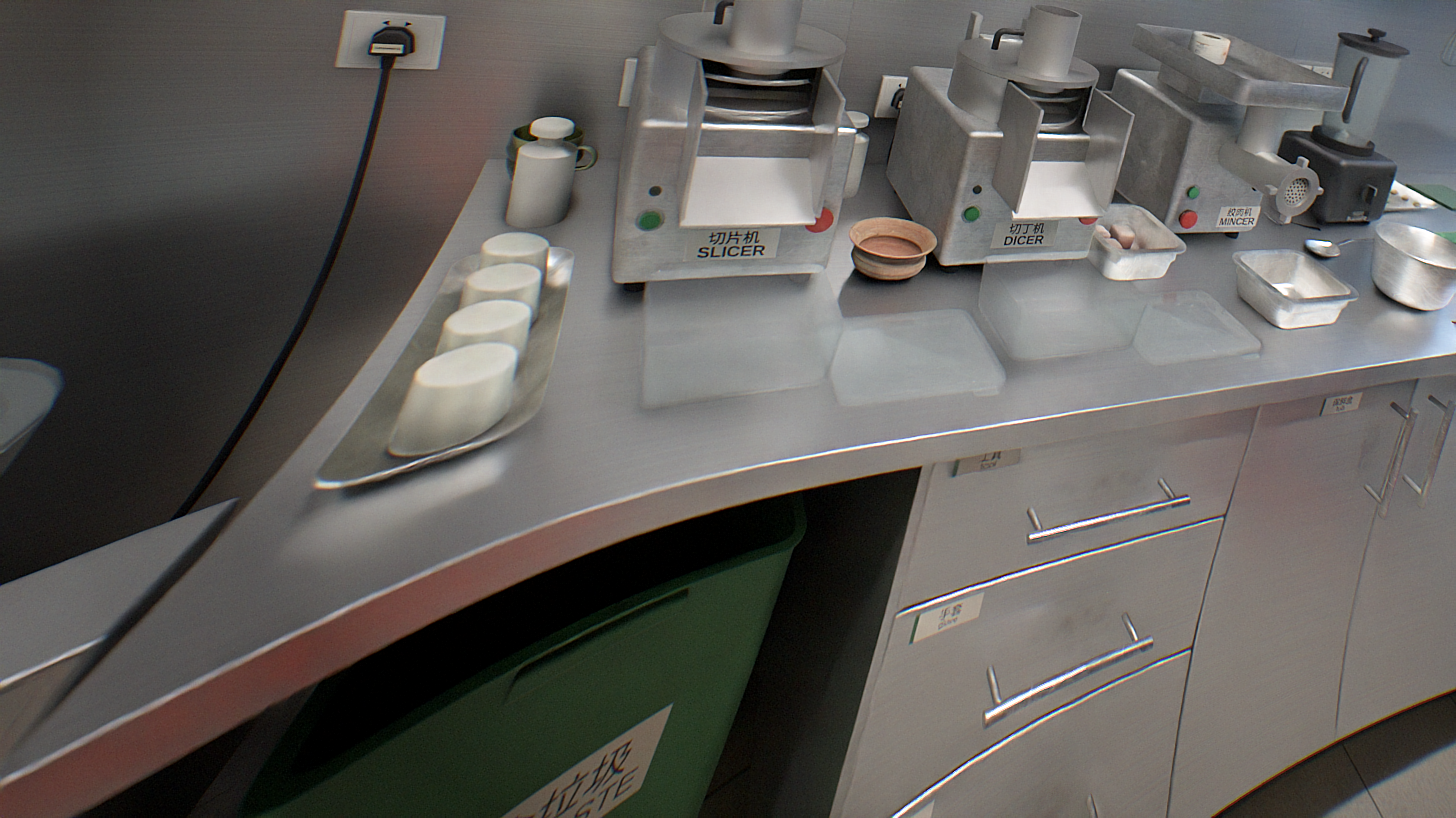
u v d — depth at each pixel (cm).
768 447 82.4
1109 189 120.3
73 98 112.1
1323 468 128.6
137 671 67.7
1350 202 177.3
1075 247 131.0
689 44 101.3
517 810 94.8
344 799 87.2
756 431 84.1
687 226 93.2
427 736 88.4
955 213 119.1
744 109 104.8
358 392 84.0
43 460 122.4
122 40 111.5
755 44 103.2
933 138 129.3
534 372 85.9
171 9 111.7
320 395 129.2
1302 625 135.5
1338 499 132.6
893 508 98.0
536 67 127.3
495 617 127.1
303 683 69.0
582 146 122.9
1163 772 124.8
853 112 141.6
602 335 93.6
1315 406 123.4
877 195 144.1
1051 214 117.0
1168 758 124.9
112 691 67.1
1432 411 139.1
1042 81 121.6
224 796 141.8
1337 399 125.5
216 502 129.5
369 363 87.1
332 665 69.3
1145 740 121.9
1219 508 119.0
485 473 76.3
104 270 117.7
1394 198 208.4
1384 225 156.0
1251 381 112.6
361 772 87.0
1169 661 121.5
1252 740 133.9
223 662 67.1
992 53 131.0
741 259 105.8
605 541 75.1
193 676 66.8
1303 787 153.7
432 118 123.5
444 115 123.9
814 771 104.4
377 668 117.1
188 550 98.8
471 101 124.8
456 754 90.2
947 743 103.8
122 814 89.3
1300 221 177.6
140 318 120.1
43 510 124.2
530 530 72.1
